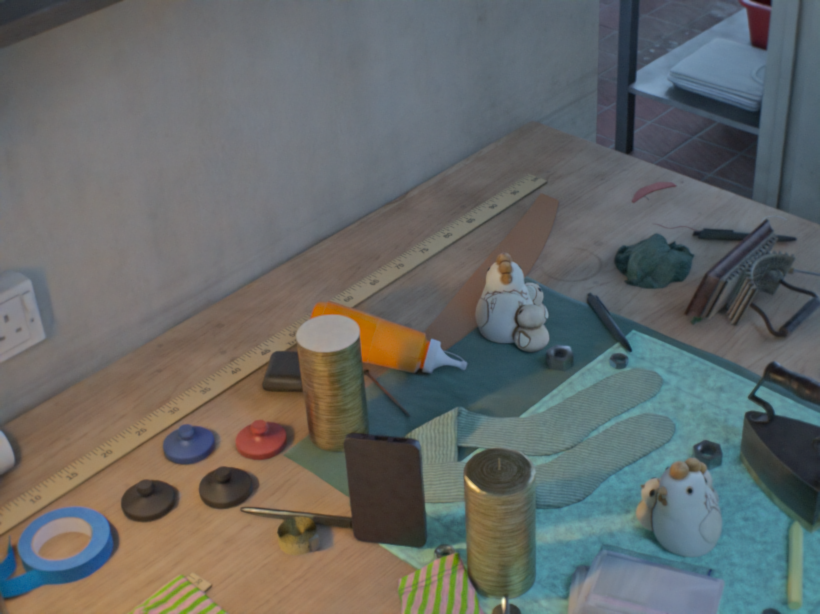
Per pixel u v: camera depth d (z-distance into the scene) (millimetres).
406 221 2004
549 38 2229
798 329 1738
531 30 2186
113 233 1714
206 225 1825
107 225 1702
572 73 2312
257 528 1500
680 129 4061
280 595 1418
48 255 1653
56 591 1440
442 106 2093
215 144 1783
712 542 1408
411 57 2000
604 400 1631
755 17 3892
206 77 1731
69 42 1563
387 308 1827
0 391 1676
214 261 1860
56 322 1700
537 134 2198
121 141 1670
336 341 1503
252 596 1419
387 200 2080
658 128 4072
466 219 1991
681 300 1804
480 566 1372
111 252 1723
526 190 2049
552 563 1427
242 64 1767
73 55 1574
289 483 1557
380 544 1467
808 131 3172
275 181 1889
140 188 1719
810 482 1415
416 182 2115
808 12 3086
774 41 3183
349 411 1541
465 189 2069
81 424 1664
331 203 1990
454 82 2093
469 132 2166
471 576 1397
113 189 1688
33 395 1716
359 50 1915
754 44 3957
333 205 1995
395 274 1885
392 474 1402
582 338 1747
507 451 1355
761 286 1792
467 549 1386
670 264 1832
